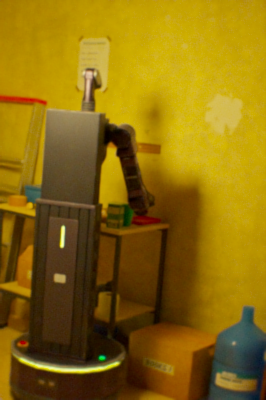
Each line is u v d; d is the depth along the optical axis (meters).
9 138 4.503
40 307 3.191
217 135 3.613
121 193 3.999
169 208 3.815
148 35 3.824
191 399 3.431
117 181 4.011
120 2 3.921
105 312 3.647
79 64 4.123
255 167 3.497
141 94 3.876
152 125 3.846
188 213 3.746
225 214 3.615
